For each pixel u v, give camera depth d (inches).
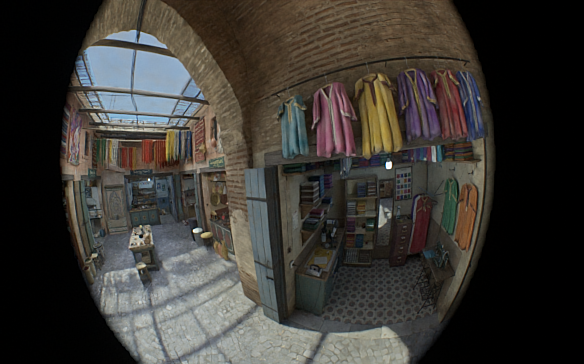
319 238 111.61
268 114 71.38
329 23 45.64
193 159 202.46
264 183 63.44
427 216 58.00
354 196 109.77
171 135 163.05
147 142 155.95
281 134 66.44
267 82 71.22
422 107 25.47
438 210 46.05
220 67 61.81
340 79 48.57
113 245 72.09
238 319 62.40
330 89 46.74
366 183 109.24
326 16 44.59
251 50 70.88
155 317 34.36
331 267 71.34
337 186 126.94
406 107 30.02
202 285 90.09
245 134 75.30
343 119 44.19
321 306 62.17
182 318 47.76
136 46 35.01
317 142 51.57
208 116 166.07
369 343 26.95
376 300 54.45
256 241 67.77
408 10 20.25
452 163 31.64
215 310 66.35
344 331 43.33
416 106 27.15
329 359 28.27
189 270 106.06
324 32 48.12
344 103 41.82
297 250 78.82
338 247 91.01
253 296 79.91
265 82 72.17
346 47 45.05
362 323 43.00
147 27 33.03
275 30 59.16
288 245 71.07
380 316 40.31
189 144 192.09
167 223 222.11
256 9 55.70
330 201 115.69
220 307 70.47
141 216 171.71
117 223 109.03
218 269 118.70
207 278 101.36
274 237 66.37
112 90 45.63
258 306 76.44
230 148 82.86
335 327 48.75
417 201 66.88
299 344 42.94
